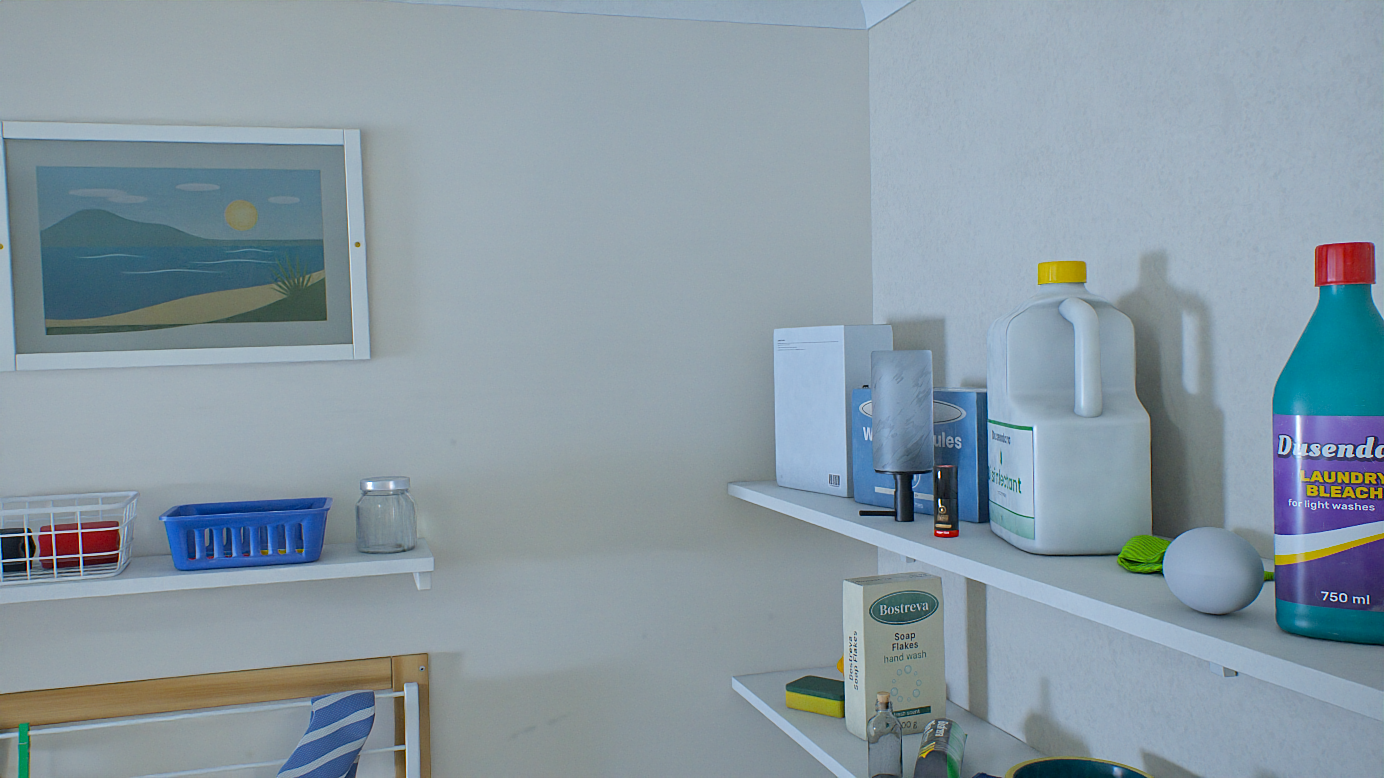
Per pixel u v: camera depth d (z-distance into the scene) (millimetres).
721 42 1816
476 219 1718
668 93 1794
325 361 1664
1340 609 790
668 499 1806
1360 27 990
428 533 1707
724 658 1835
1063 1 1383
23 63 1555
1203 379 1176
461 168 1711
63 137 1553
